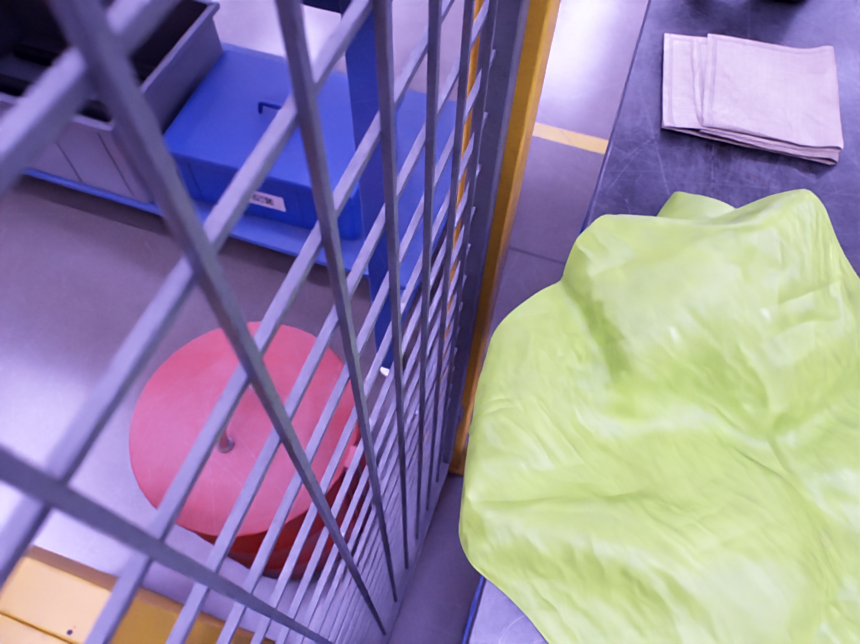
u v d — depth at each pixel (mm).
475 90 380
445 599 1120
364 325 298
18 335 1363
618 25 1925
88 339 1361
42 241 1486
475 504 404
